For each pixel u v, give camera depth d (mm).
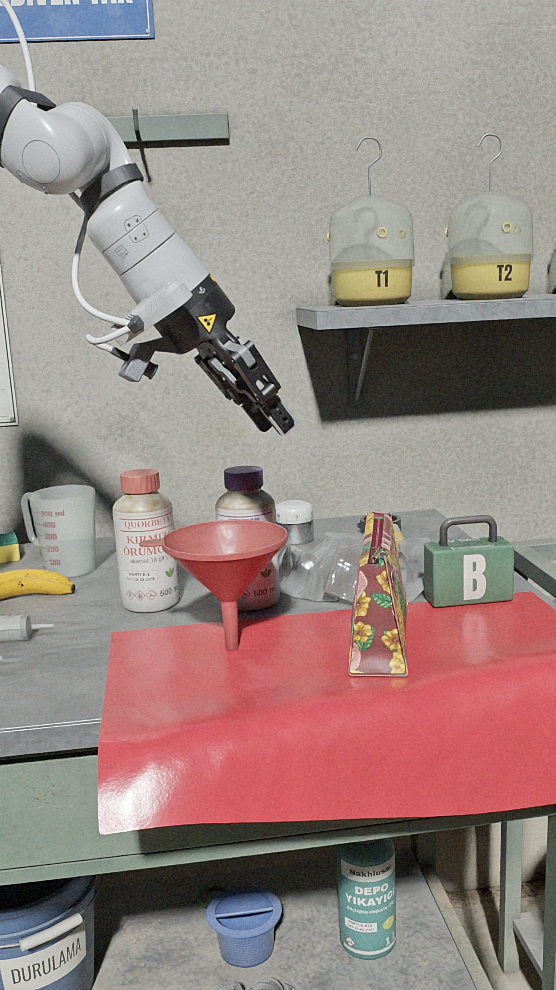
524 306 1423
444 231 1579
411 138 1535
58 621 1152
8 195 1469
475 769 905
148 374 879
